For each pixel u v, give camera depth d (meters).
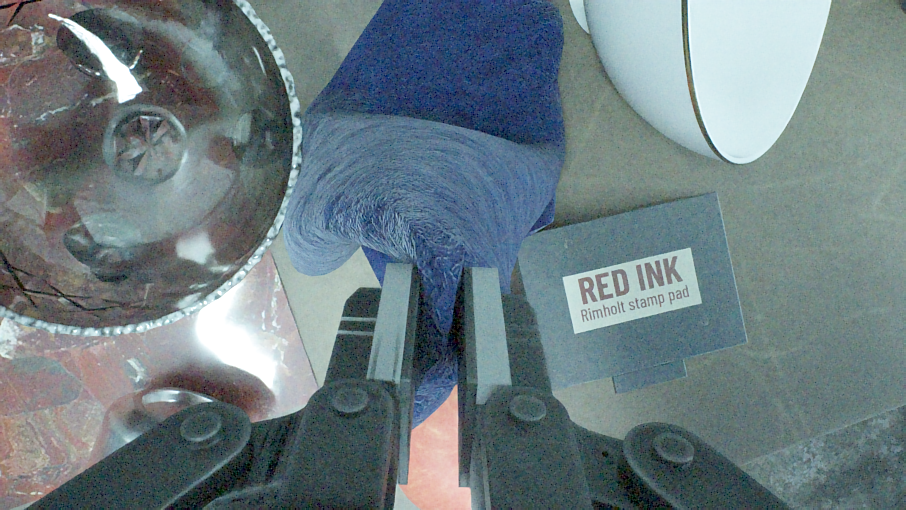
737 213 0.362
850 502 1.341
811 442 1.330
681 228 0.341
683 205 0.341
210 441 0.082
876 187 0.369
